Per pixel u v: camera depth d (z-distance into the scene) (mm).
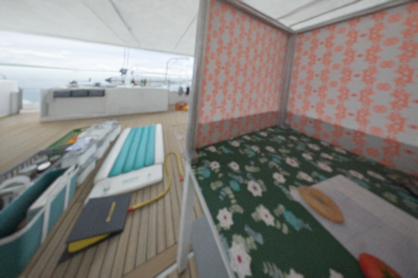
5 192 632
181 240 466
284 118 832
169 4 866
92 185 820
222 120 580
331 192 341
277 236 238
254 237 235
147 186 835
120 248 533
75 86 2046
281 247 223
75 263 485
